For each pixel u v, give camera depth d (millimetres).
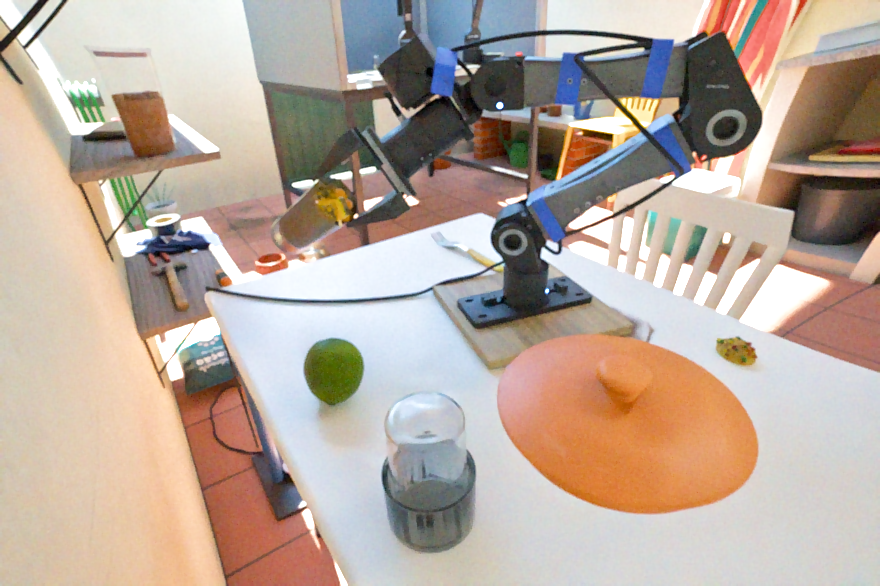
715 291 977
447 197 3565
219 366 1725
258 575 1122
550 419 219
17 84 952
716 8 2690
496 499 436
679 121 519
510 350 607
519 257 631
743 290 932
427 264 876
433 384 580
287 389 586
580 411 220
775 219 874
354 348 549
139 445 648
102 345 642
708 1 2703
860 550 397
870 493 436
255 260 2729
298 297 790
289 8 2324
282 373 614
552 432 213
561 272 788
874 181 2234
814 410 513
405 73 567
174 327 1209
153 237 1744
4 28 1356
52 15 1425
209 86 3296
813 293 2110
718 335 638
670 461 194
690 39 526
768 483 436
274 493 1312
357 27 3282
